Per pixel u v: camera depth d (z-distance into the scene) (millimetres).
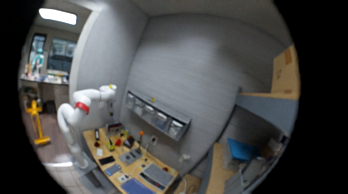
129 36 856
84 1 288
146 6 723
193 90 631
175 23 748
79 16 854
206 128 545
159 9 742
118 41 778
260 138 249
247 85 404
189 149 586
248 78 400
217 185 118
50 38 1023
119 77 949
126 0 599
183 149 613
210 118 540
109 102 695
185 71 675
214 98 541
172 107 712
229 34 475
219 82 529
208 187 123
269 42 230
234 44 459
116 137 851
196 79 625
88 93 416
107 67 786
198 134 570
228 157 293
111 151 615
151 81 847
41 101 671
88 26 458
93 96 449
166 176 469
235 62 462
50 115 851
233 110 447
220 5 378
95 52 628
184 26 695
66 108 273
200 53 615
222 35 510
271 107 83
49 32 844
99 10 455
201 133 559
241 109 416
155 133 778
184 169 565
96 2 390
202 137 549
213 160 289
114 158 550
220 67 529
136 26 867
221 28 509
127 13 699
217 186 113
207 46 584
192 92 634
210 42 570
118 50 820
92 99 443
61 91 1167
